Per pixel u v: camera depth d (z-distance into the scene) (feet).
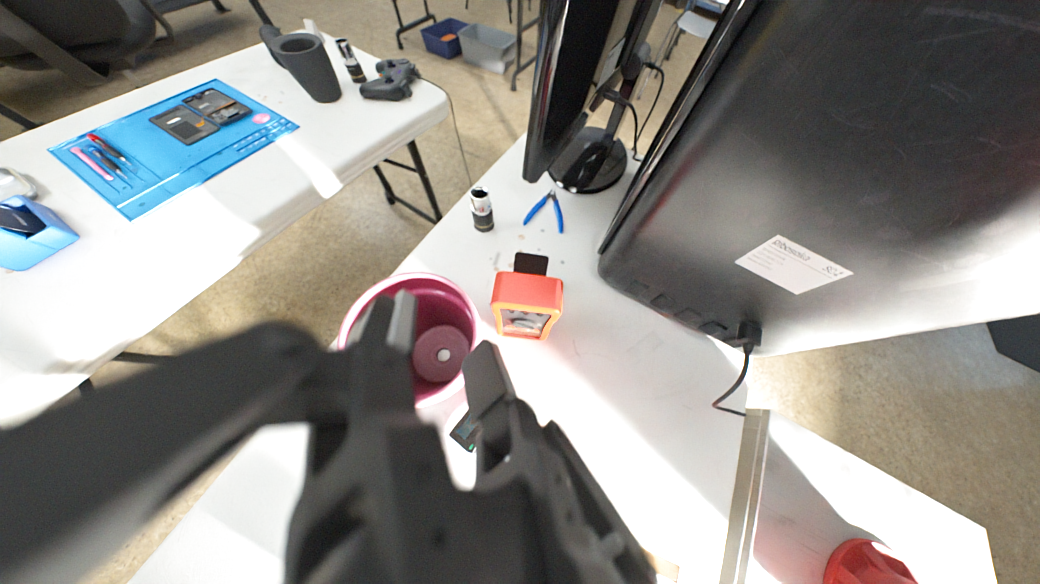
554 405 1.078
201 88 1.646
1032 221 0.379
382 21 6.367
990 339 4.227
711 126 0.516
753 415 1.393
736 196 0.599
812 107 0.410
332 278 3.286
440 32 5.996
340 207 3.759
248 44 5.339
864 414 3.340
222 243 1.208
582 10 0.637
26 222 1.035
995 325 4.355
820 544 1.072
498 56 5.438
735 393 1.184
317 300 3.144
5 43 2.042
